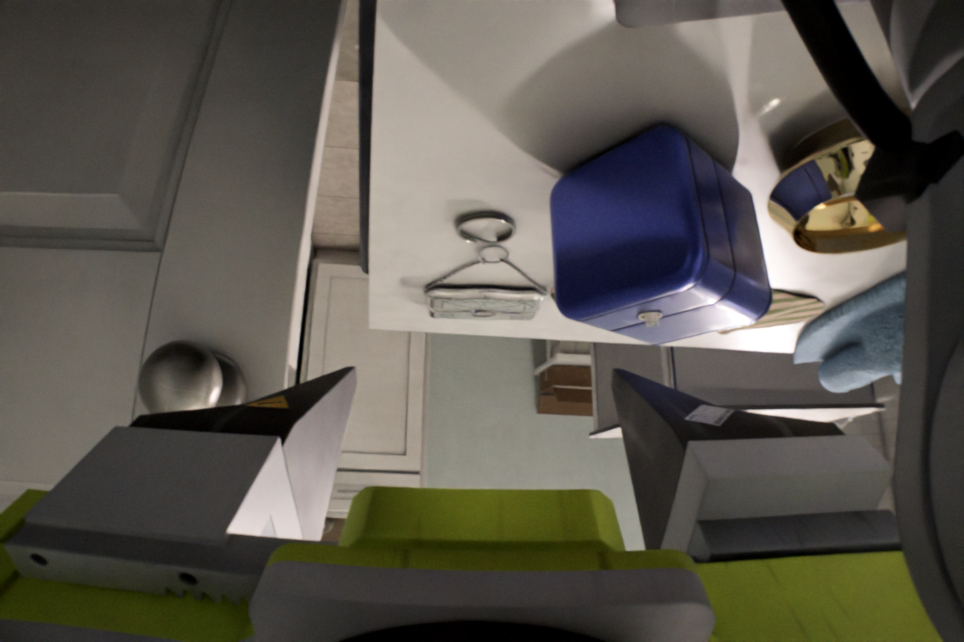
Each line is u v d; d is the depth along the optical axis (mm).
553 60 160
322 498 126
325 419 130
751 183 221
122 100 448
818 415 906
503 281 343
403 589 56
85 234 412
